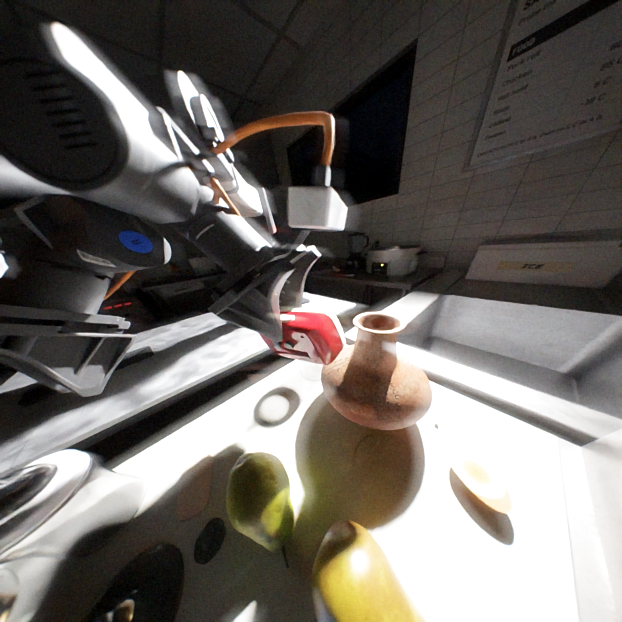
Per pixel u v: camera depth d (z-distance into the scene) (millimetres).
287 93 1377
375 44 929
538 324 568
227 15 956
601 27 567
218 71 1249
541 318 556
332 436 243
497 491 167
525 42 660
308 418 271
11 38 59
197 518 181
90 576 153
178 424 1017
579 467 196
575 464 198
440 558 145
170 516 184
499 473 191
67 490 140
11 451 237
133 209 96
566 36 608
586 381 501
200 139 127
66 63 62
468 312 692
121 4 875
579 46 602
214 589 142
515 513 163
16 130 67
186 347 457
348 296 2032
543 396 268
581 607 126
